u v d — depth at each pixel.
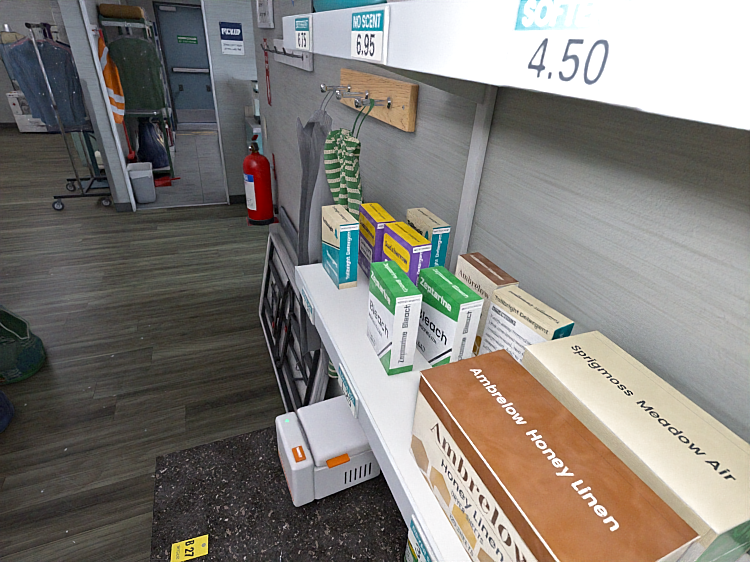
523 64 0.156
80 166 5.459
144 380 2.208
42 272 3.100
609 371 0.356
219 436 1.928
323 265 0.701
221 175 5.467
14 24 6.522
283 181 2.101
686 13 0.107
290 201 2.005
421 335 0.512
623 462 0.276
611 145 0.404
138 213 4.189
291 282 2.022
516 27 0.156
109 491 1.671
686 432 0.302
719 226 0.328
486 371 0.347
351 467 0.749
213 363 2.352
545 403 0.319
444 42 0.207
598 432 0.311
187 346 2.466
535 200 0.508
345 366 0.493
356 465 0.753
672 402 0.328
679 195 0.352
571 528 0.236
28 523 1.547
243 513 0.732
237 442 0.859
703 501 0.255
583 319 0.467
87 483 1.695
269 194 2.307
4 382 2.113
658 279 0.380
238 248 3.632
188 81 7.881
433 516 0.343
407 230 0.587
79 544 1.494
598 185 0.424
